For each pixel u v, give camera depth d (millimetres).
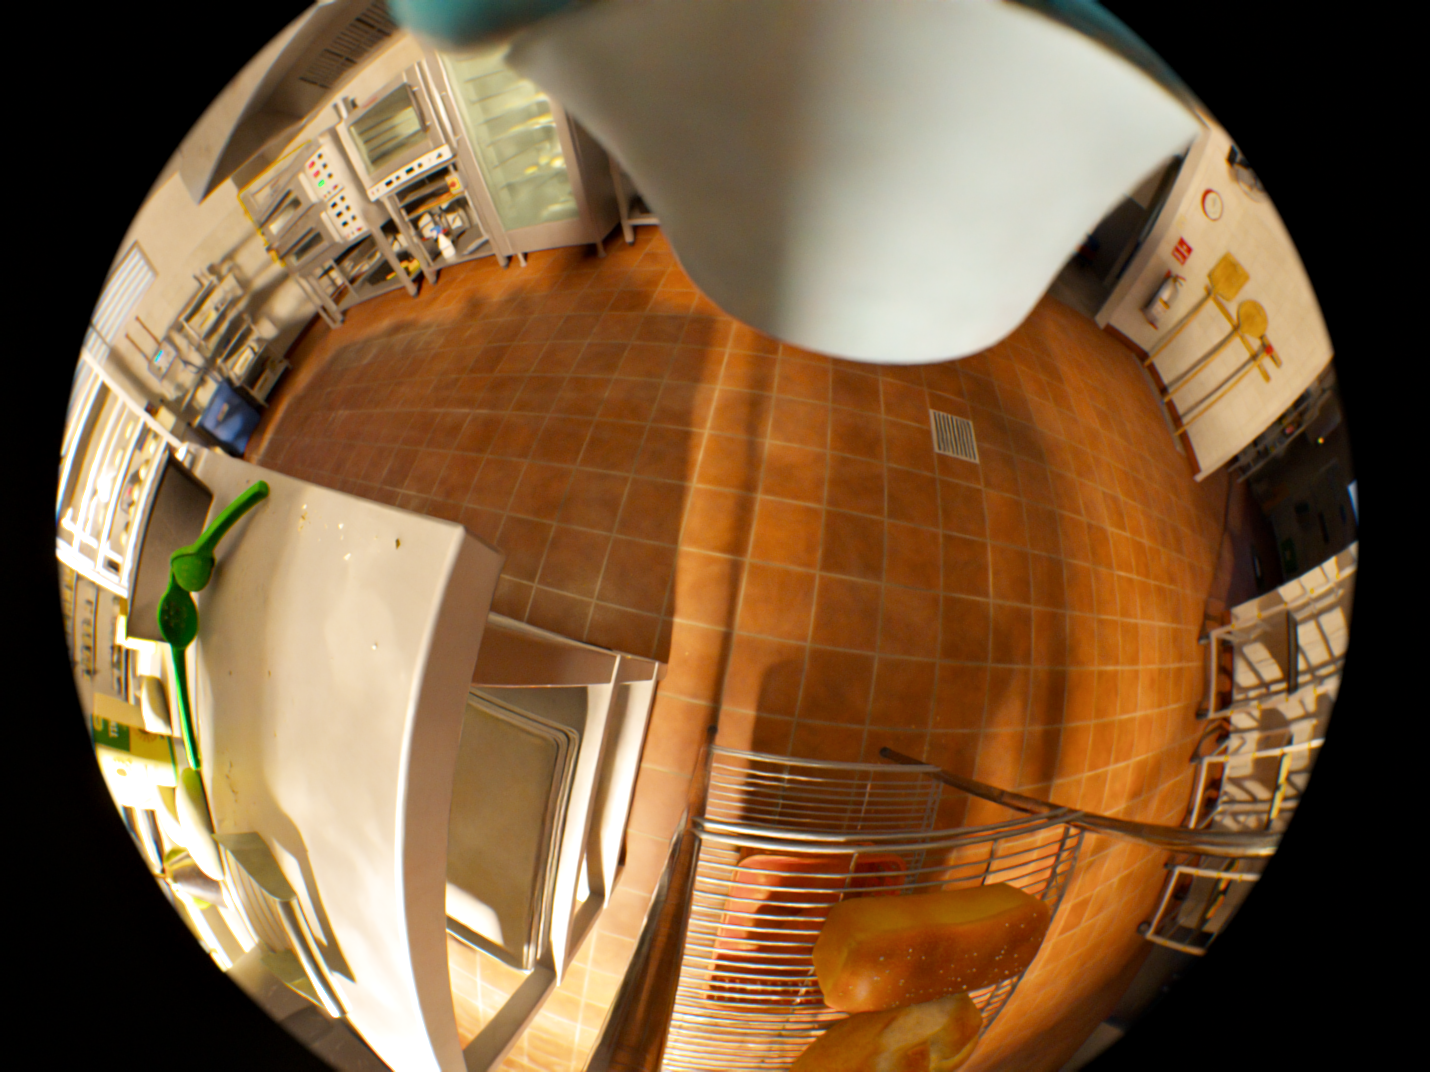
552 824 335
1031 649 872
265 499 155
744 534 1064
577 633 980
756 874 496
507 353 1431
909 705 860
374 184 957
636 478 1147
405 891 75
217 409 1122
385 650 115
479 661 191
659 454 1175
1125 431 1178
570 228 1457
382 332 1727
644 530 1082
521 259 1725
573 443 1211
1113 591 895
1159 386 1320
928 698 861
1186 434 1090
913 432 1173
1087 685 790
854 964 128
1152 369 1365
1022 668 854
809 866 495
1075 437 1160
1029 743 761
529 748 368
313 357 1864
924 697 863
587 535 1085
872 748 827
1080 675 809
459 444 1254
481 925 258
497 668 211
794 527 1065
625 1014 53
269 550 137
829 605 978
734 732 869
